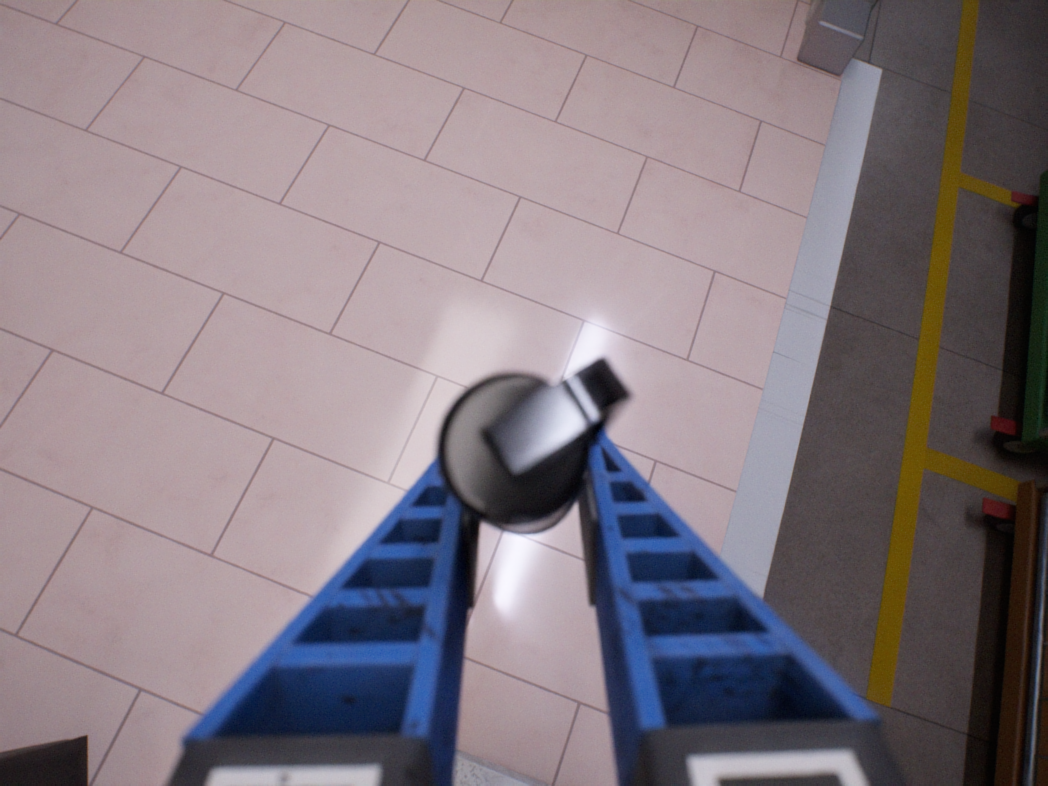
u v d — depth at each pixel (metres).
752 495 0.384
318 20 0.463
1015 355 1.528
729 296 0.424
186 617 0.327
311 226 0.408
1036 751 1.047
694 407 0.396
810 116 0.483
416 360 0.386
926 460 1.412
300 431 0.365
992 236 1.639
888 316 1.524
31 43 0.430
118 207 0.398
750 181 0.457
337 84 0.446
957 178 1.689
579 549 0.360
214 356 0.373
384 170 0.427
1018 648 1.140
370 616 0.080
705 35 0.499
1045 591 1.139
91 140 0.411
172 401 0.362
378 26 0.467
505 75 0.464
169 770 0.305
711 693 0.075
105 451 0.349
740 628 0.081
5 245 0.381
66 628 0.319
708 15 0.506
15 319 0.368
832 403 1.433
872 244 1.588
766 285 0.430
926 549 1.346
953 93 1.791
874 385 1.459
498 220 0.424
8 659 0.312
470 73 0.461
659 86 0.477
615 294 0.415
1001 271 1.606
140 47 0.439
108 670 0.315
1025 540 1.211
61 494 0.340
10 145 0.404
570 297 0.411
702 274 0.427
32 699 0.308
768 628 0.075
